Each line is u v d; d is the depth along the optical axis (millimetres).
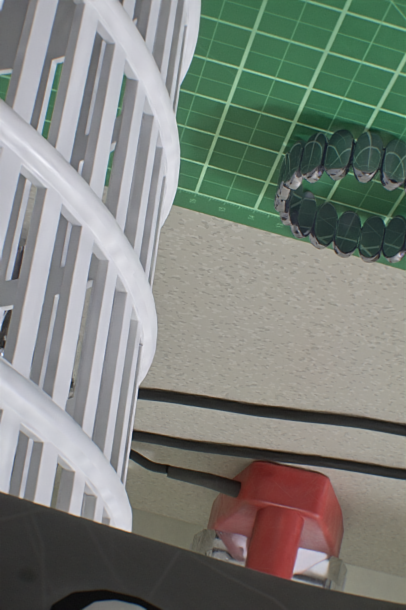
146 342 297
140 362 294
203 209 630
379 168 536
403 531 997
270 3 485
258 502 912
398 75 505
